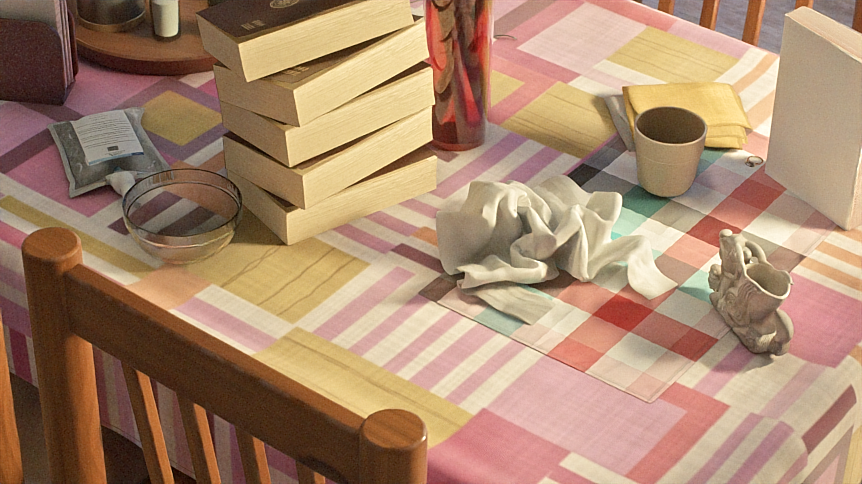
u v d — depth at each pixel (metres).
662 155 2.425
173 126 2.602
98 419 2.071
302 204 2.353
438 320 2.280
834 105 2.378
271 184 2.382
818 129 2.417
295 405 1.786
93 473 2.092
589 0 2.885
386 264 2.365
